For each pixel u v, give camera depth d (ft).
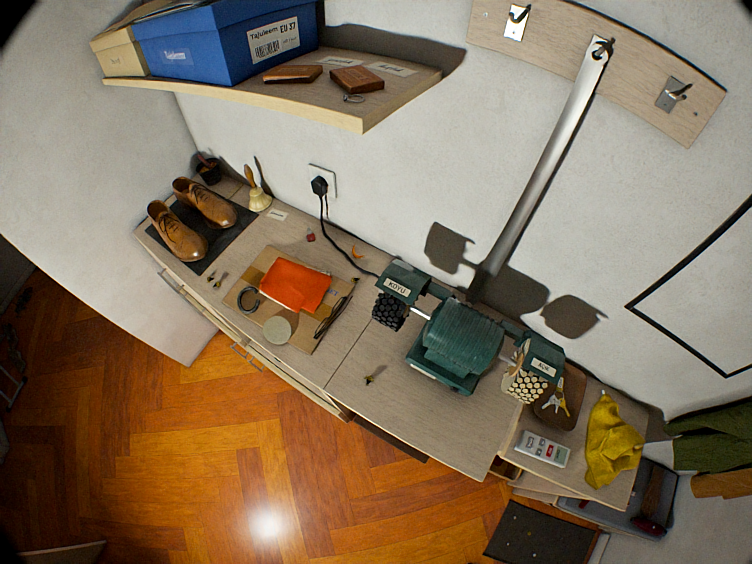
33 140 1.257
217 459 4.040
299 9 1.031
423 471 4.206
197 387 4.618
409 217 2.168
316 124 1.885
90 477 3.374
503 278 2.110
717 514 1.693
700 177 0.813
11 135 1.033
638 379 1.990
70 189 1.833
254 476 3.981
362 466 4.211
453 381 2.003
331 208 2.615
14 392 3.726
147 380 4.553
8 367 3.981
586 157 1.129
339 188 2.331
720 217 0.843
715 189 0.790
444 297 1.984
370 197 2.222
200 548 3.210
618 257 1.398
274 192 2.928
